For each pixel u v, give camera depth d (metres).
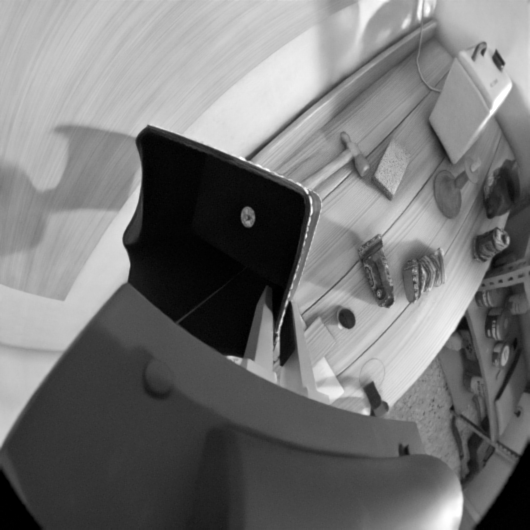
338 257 0.434
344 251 0.433
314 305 0.427
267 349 0.077
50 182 0.195
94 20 0.127
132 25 0.162
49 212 0.217
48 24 0.085
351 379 0.365
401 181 0.421
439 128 0.368
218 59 0.263
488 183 0.284
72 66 0.139
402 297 0.369
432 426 0.750
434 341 0.316
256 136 0.451
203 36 0.226
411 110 0.444
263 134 0.459
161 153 0.138
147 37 0.184
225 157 0.074
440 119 0.353
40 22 0.075
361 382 0.356
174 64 0.231
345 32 0.354
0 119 0.081
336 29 0.339
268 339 0.083
